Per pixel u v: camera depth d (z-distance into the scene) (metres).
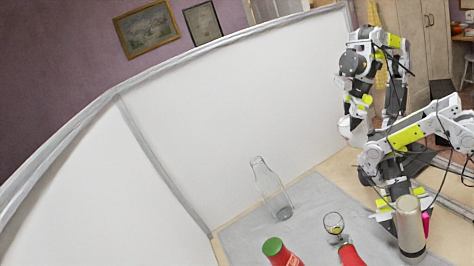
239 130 0.855
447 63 2.654
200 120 0.751
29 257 0.104
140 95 0.599
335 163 1.125
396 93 0.816
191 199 0.792
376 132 0.678
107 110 0.460
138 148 0.591
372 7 2.096
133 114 0.597
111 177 0.351
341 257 0.668
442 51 2.529
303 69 0.954
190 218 0.765
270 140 0.950
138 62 1.314
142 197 0.456
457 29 2.780
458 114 0.587
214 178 0.836
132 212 0.370
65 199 0.194
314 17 0.911
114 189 0.342
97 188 0.284
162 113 0.659
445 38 2.501
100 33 1.083
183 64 0.664
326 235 0.798
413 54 2.244
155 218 0.467
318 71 1.001
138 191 0.450
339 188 0.982
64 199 0.192
